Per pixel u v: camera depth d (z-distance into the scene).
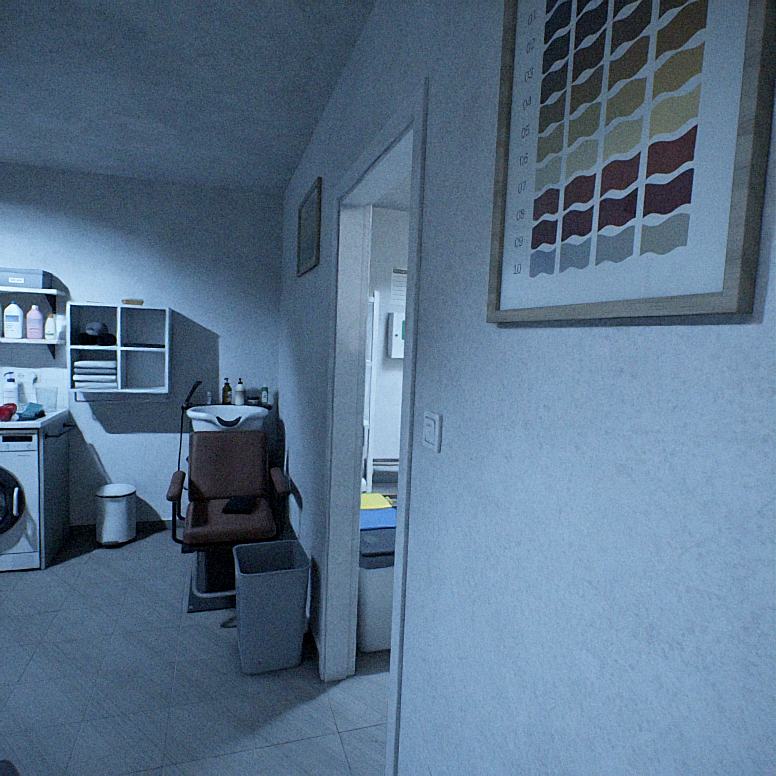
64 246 3.564
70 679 2.201
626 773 0.615
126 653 2.394
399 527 1.335
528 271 0.807
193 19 1.781
